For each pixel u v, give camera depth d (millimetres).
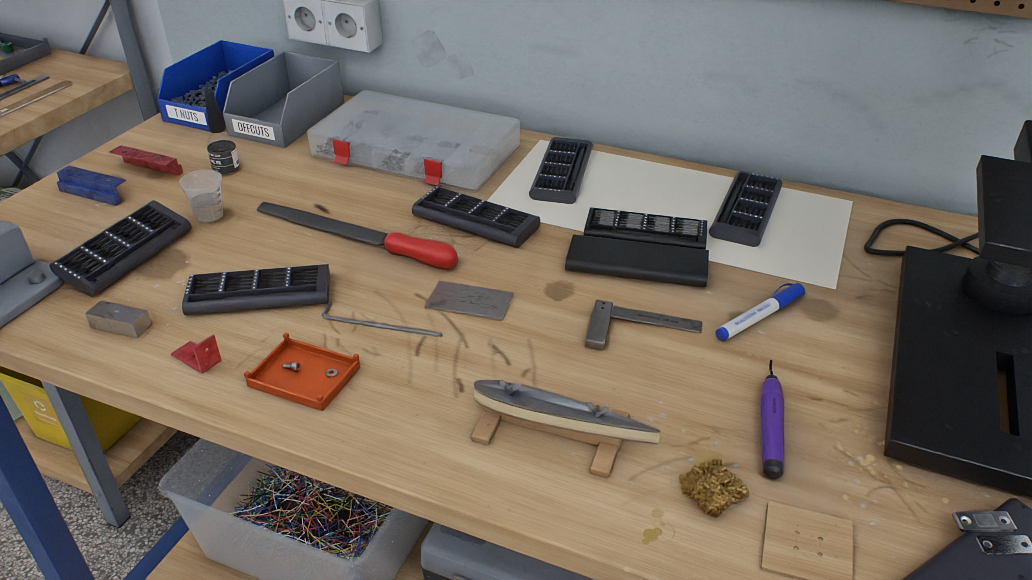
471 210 1075
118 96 1649
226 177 1175
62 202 1118
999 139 1063
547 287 975
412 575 1491
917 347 849
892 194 1156
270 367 858
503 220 1066
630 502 727
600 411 757
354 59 1380
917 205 1152
